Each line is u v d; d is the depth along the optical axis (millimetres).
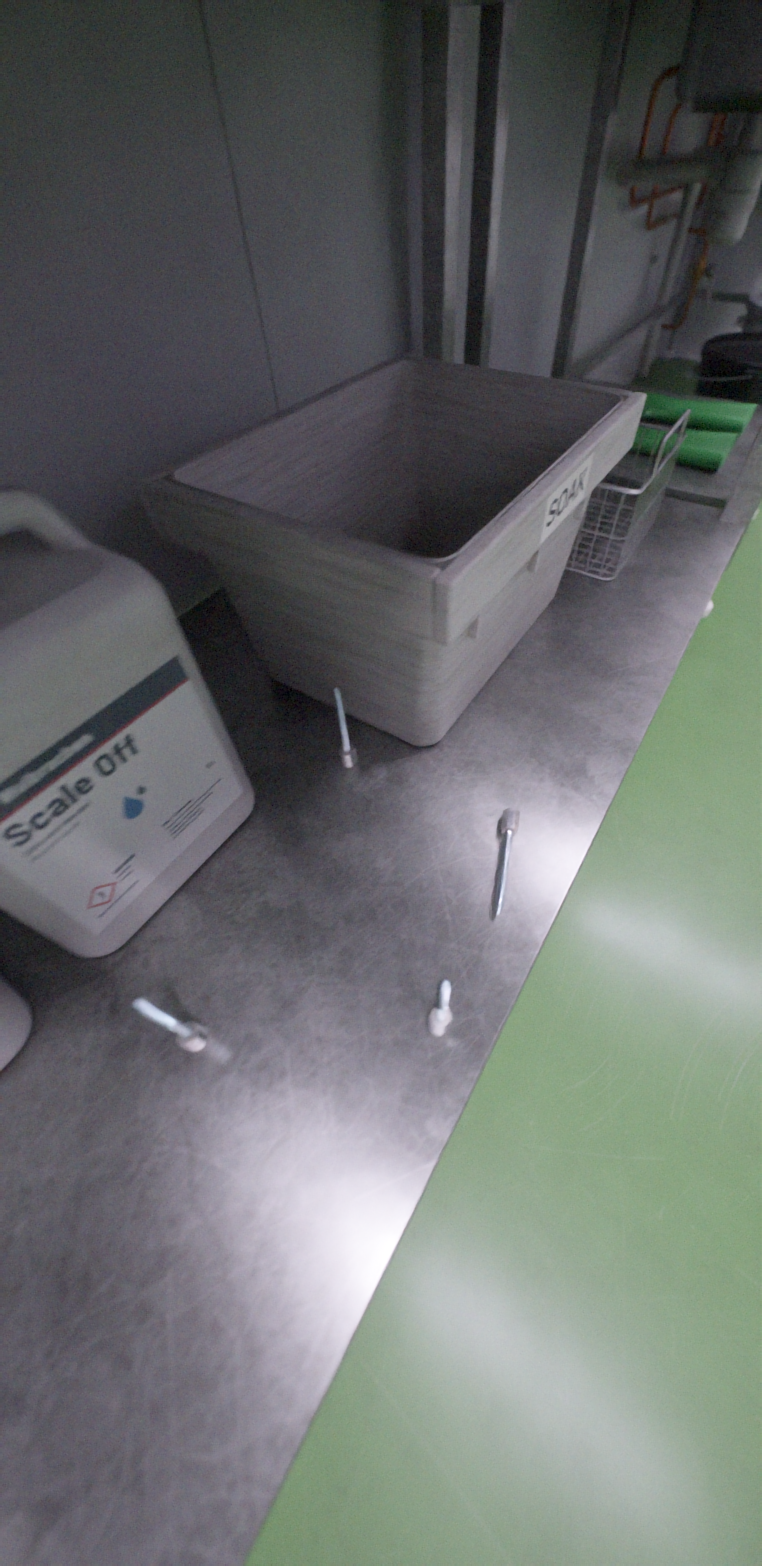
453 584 321
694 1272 445
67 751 293
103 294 497
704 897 654
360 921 415
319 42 566
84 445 536
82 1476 248
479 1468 383
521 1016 573
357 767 513
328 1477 382
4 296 440
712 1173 486
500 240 979
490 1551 361
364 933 409
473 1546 362
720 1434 391
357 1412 401
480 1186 483
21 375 470
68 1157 325
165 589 685
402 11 631
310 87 578
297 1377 266
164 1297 285
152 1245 299
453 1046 359
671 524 795
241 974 392
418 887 432
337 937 408
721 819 724
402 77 668
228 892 433
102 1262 295
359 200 689
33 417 491
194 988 386
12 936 414
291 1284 287
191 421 621
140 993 385
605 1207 472
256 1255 295
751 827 715
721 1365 412
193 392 608
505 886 423
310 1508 374
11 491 270
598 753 518
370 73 630
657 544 760
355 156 658
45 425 501
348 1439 393
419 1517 370
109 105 446
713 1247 454
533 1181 485
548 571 579
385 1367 415
